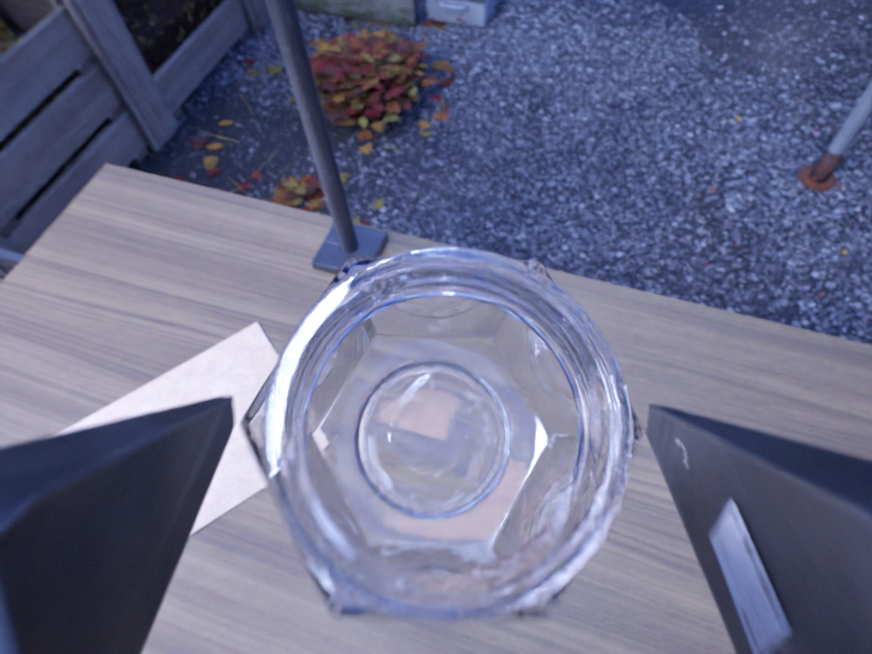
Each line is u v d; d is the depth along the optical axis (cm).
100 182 68.4
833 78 197.1
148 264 61.2
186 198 65.9
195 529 46.1
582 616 41.0
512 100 203.5
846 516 5.8
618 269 162.4
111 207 66.0
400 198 183.0
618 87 203.0
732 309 152.6
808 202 170.0
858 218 165.6
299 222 62.7
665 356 51.1
